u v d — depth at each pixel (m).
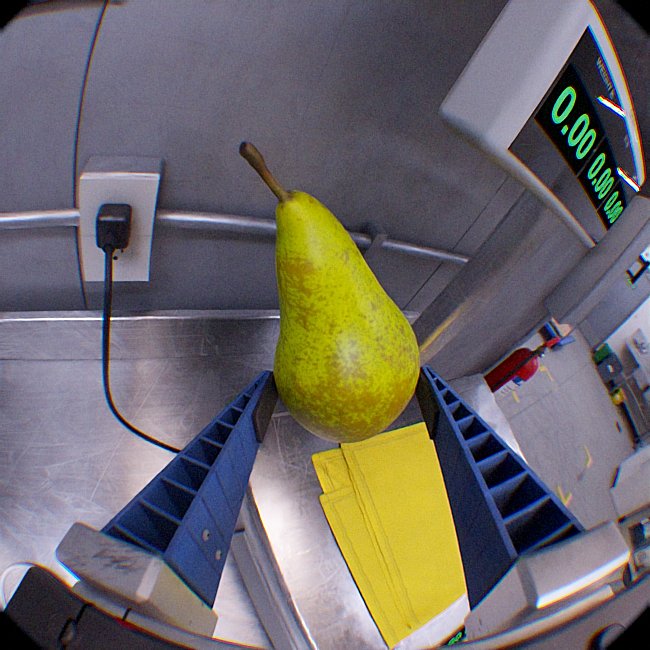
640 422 3.405
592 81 0.078
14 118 0.123
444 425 0.091
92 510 0.241
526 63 0.081
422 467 0.284
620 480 2.041
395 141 0.306
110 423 0.321
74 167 0.198
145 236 0.247
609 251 0.692
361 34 0.194
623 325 3.939
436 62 0.230
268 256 0.388
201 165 0.259
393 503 0.247
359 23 0.184
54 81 0.124
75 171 0.203
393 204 0.385
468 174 0.376
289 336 0.103
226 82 0.202
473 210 0.442
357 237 0.383
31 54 0.089
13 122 0.125
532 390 2.540
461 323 0.275
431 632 0.165
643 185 0.373
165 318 0.356
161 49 0.154
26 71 0.099
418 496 0.260
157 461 0.323
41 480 0.225
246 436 0.096
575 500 1.819
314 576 0.183
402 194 0.375
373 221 0.399
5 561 0.123
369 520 0.229
